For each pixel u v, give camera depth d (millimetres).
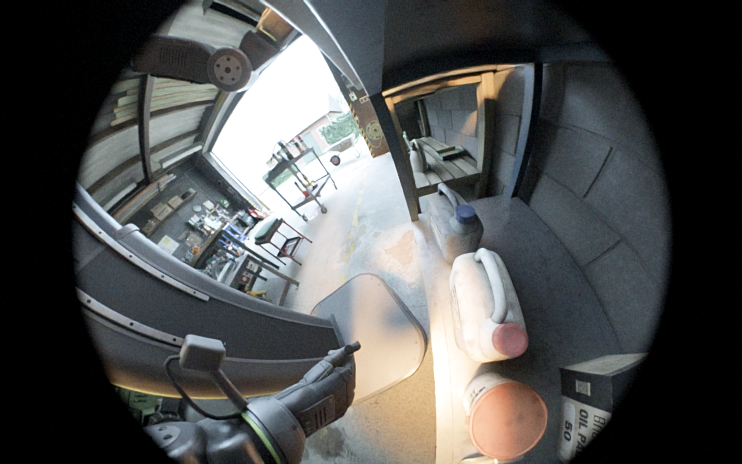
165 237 1492
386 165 1994
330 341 366
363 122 2053
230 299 186
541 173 316
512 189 470
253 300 239
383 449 206
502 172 565
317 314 522
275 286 973
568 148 168
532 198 404
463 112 668
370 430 278
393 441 225
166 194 1514
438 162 979
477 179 731
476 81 327
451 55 170
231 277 607
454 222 343
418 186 844
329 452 212
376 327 402
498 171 597
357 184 1929
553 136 203
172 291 89
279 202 4376
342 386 90
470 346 176
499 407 98
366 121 2034
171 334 59
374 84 187
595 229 141
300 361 223
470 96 513
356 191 1768
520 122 313
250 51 84
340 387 88
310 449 222
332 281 929
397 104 878
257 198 3848
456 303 284
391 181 1548
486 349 150
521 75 180
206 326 113
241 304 203
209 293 150
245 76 113
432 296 421
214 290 163
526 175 401
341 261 1024
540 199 359
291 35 96
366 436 260
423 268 504
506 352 112
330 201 1938
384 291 480
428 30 78
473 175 709
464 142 850
